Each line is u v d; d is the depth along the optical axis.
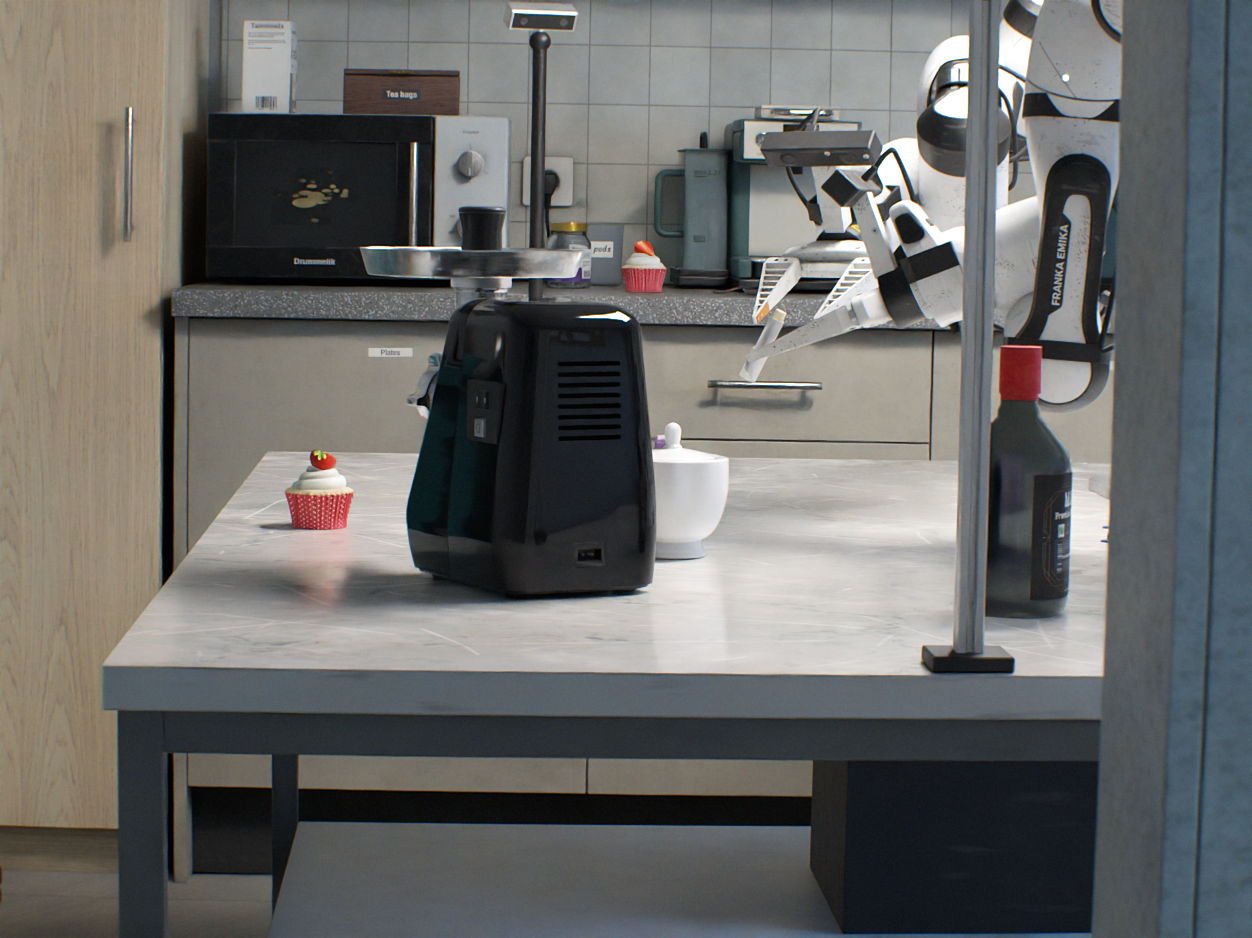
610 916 3.480
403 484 3.529
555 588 2.560
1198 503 1.175
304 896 3.545
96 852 4.621
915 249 2.968
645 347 4.519
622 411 2.581
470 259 2.680
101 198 4.484
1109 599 1.312
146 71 4.468
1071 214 2.855
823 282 4.734
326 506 3.042
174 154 4.608
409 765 4.567
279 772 3.928
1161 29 1.211
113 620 4.539
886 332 4.525
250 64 4.755
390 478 3.599
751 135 4.721
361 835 3.890
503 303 2.592
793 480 3.666
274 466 3.724
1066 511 2.494
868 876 3.406
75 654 4.543
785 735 2.201
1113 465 1.308
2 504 4.520
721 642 2.336
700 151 4.844
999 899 3.416
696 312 4.476
